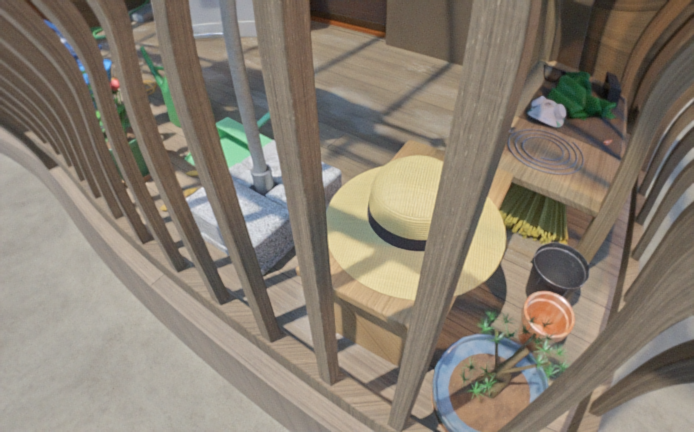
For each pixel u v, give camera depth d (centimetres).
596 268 94.8
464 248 23.0
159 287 89.6
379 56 183.3
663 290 15.6
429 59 181.9
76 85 50.6
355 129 138.3
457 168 19.2
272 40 21.1
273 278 92.1
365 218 70.7
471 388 67.5
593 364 21.8
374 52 186.7
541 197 109.4
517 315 85.6
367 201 74.0
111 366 116.8
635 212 87.0
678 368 38.0
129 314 133.0
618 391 46.3
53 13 37.3
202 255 59.0
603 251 98.8
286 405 78.5
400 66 175.7
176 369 119.7
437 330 30.6
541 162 92.7
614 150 98.6
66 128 72.0
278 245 92.0
